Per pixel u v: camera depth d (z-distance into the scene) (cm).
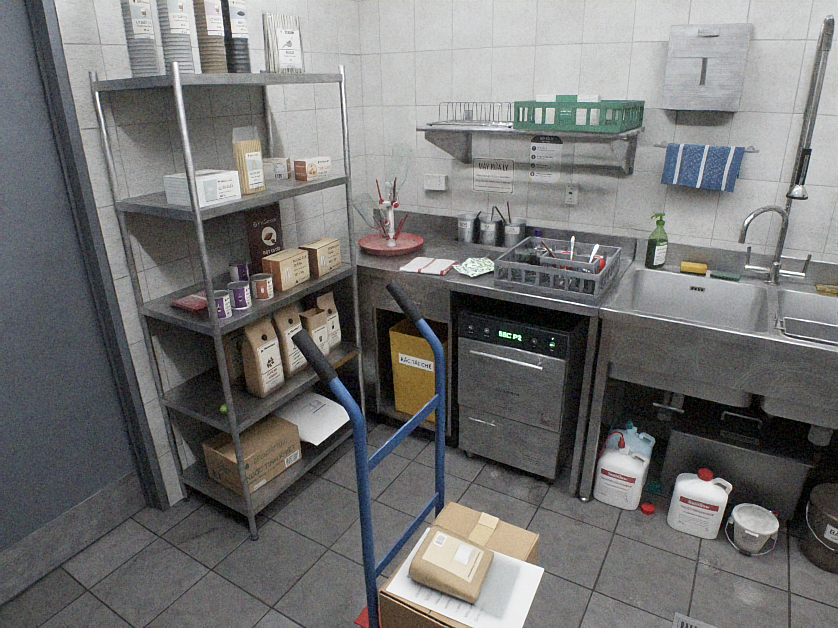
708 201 215.5
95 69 165.2
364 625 149.9
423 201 285.4
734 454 202.5
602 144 229.5
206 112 203.8
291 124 243.1
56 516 188.4
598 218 241.2
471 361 226.6
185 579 189.1
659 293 226.3
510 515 216.8
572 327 206.5
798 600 173.6
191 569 193.3
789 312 202.4
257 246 215.5
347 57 266.6
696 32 188.1
